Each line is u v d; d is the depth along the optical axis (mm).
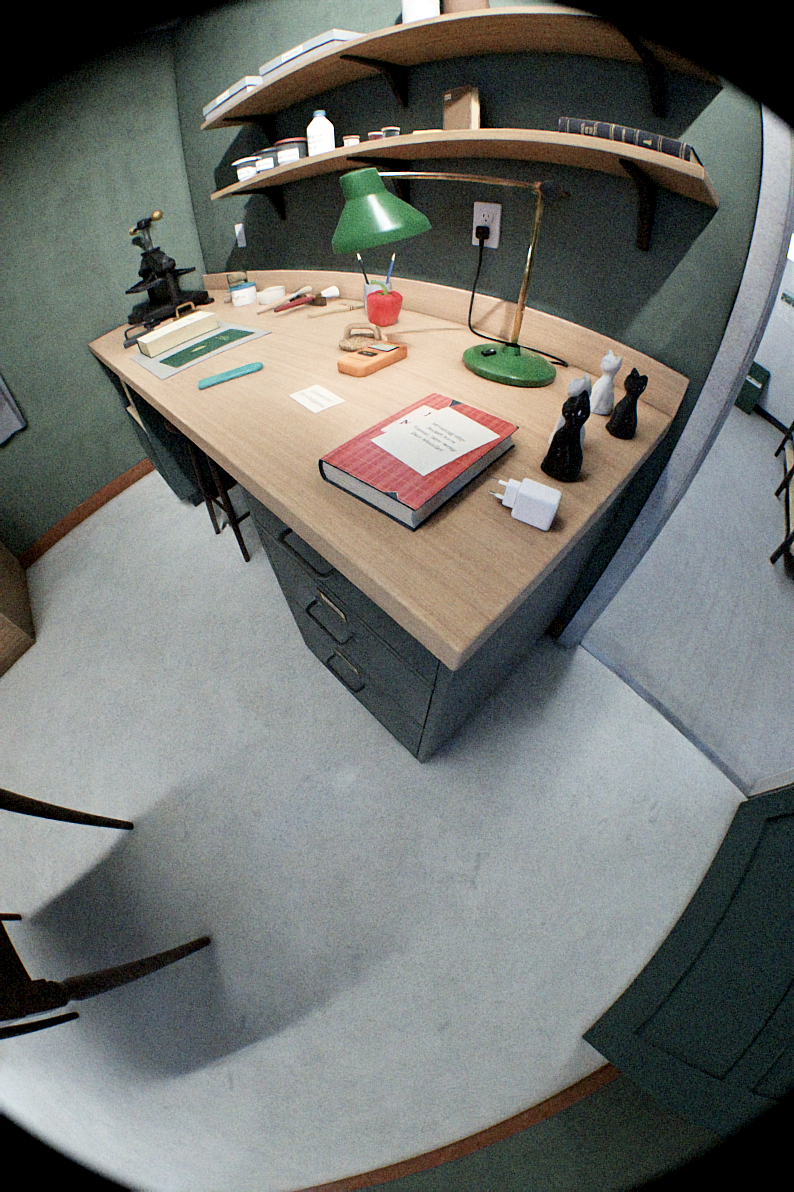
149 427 1297
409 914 869
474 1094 482
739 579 1438
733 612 1339
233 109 330
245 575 1506
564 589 862
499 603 339
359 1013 692
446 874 929
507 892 886
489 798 1043
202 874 918
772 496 1839
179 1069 481
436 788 1068
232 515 1354
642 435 503
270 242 962
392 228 324
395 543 379
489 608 336
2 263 541
